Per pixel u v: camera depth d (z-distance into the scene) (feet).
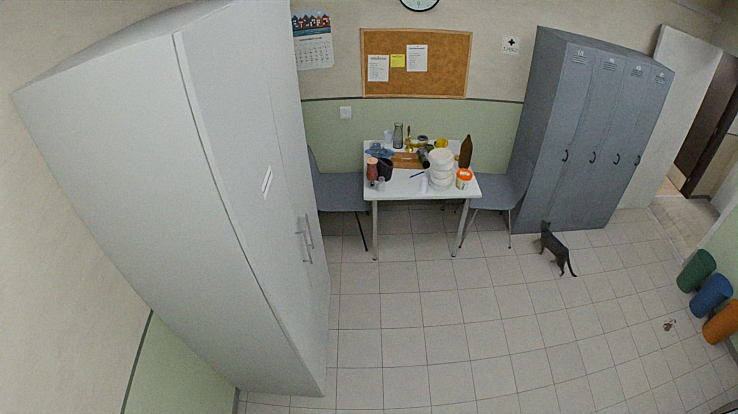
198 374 4.605
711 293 5.726
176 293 3.292
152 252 2.777
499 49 6.982
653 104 6.053
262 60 2.985
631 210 9.969
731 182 8.746
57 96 1.562
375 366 6.693
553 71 6.145
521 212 8.717
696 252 6.636
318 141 8.850
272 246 3.433
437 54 7.125
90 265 2.568
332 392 6.238
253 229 2.857
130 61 1.511
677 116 7.115
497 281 8.214
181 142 1.957
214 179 2.204
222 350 4.434
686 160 10.111
